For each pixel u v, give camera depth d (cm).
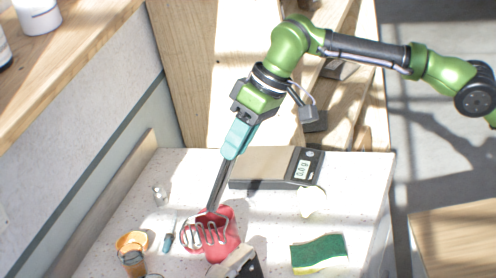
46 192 159.0
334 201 169.2
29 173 153.5
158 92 204.0
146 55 197.5
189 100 207.7
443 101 360.0
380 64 123.4
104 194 177.8
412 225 173.2
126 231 174.8
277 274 153.8
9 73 120.1
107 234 175.3
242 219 170.4
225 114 206.7
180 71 203.1
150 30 199.0
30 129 153.5
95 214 173.7
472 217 171.3
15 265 149.6
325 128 254.2
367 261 154.9
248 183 176.6
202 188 182.8
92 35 125.8
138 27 193.2
